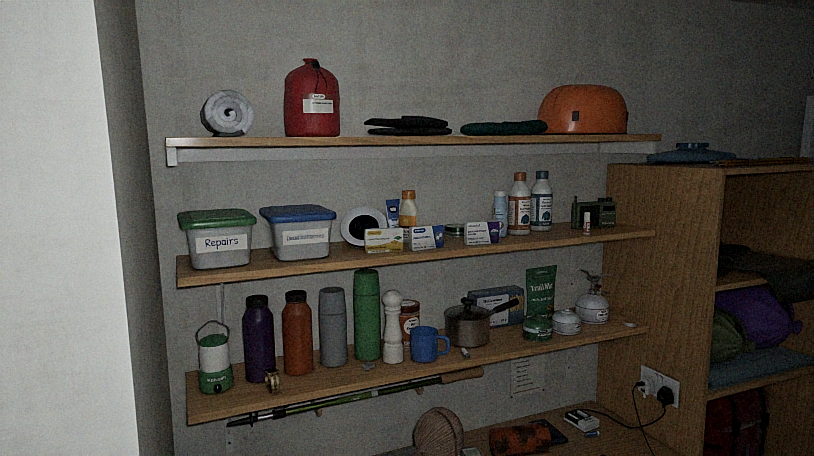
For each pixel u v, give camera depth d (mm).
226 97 1158
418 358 1475
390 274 1641
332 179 1524
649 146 1675
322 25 1451
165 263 1381
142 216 863
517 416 1924
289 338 1542
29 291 485
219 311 1449
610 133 1592
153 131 1326
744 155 2198
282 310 1522
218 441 1504
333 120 1311
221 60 1364
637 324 1772
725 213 2146
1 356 484
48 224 483
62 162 480
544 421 1867
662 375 1734
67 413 512
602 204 1731
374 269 1617
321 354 1463
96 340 512
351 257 1342
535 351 1579
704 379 1607
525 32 1706
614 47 1856
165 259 1379
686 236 1623
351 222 1476
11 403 493
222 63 1366
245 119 1175
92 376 515
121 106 653
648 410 1810
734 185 2104
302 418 1594
